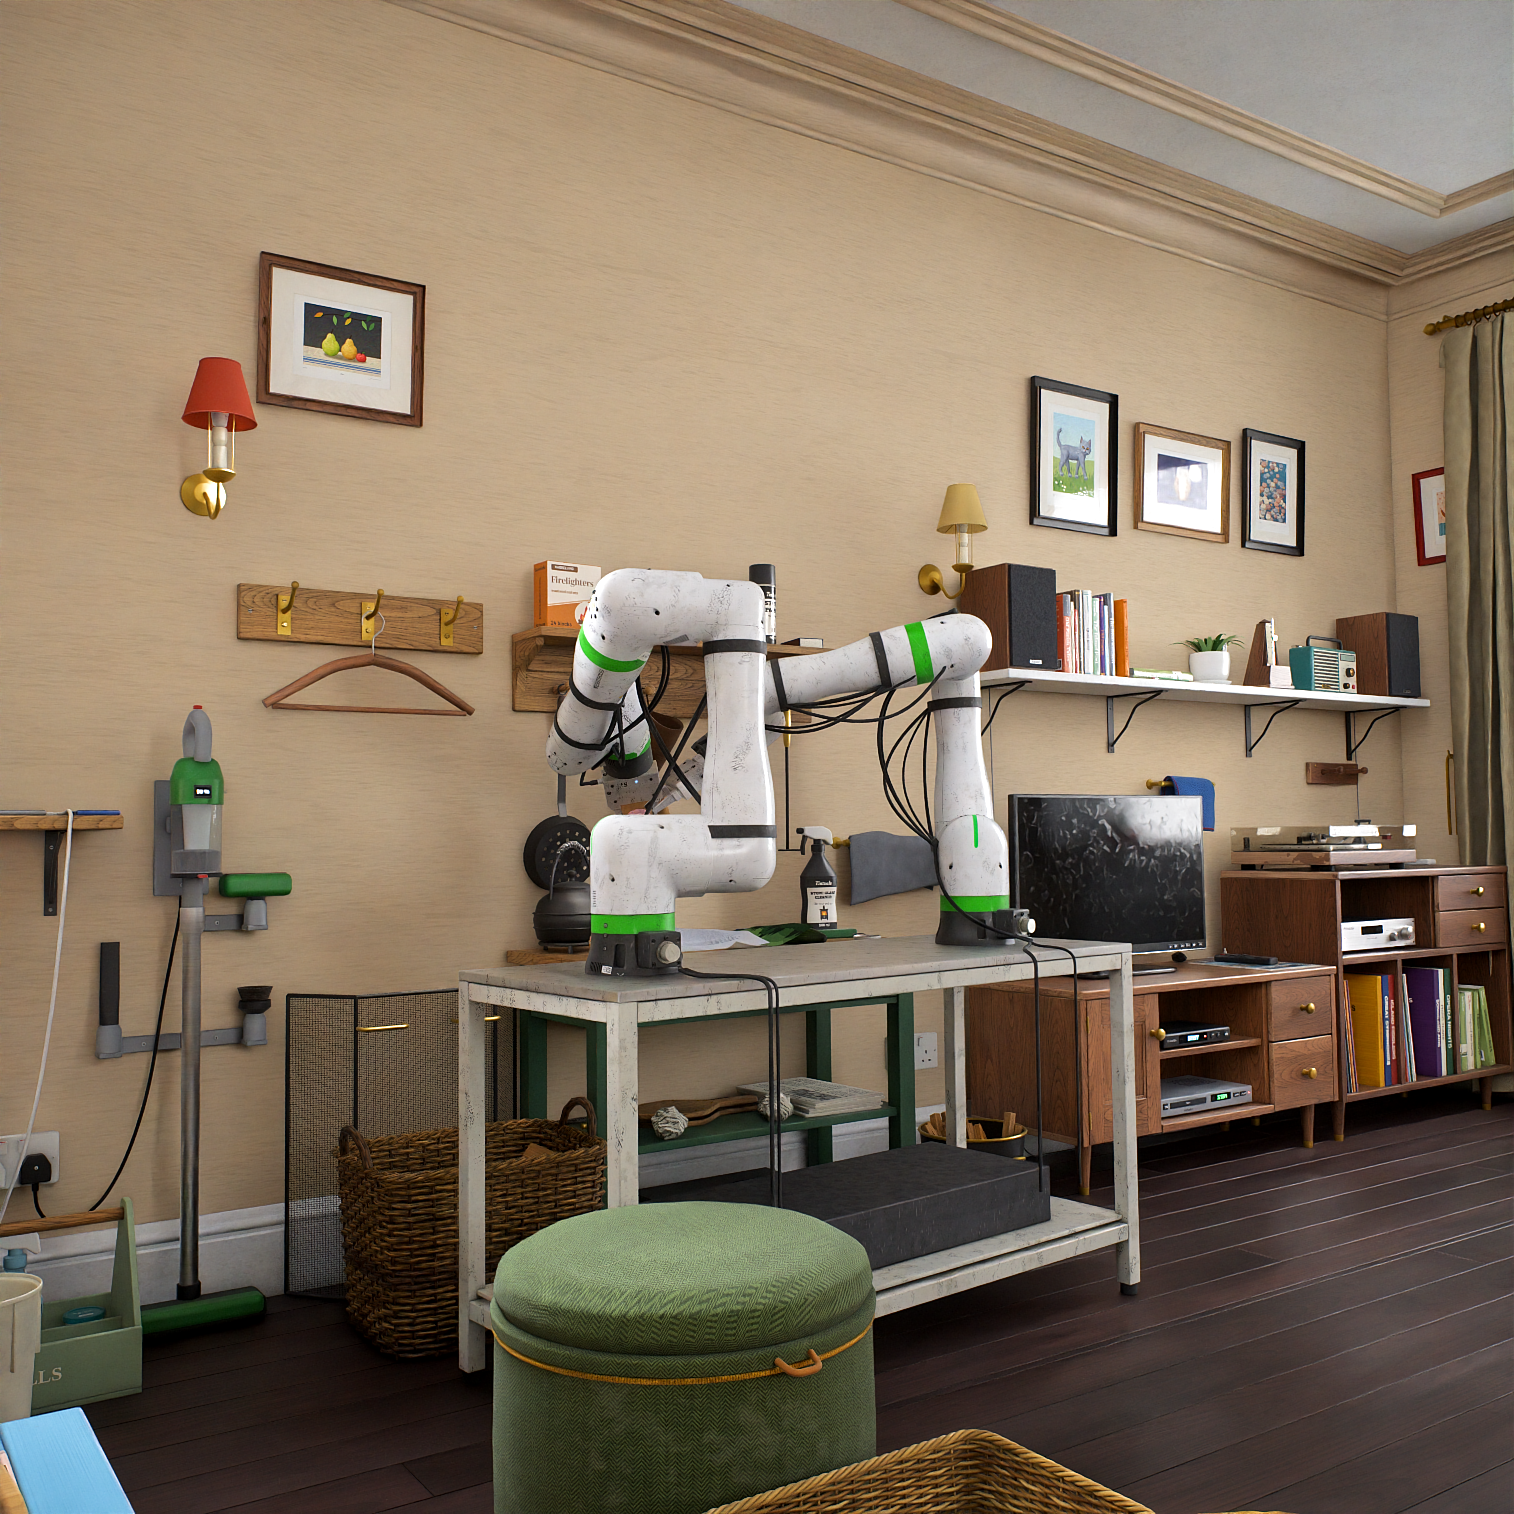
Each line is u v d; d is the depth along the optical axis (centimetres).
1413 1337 249.1
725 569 349.2
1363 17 337.6
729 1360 151.2
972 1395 225.8
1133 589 430.1
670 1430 150.4
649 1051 330.8
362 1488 195.9
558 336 327.1
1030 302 412.0
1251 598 460.8
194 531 280.6
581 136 333.1
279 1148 283.7
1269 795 460.9
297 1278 282.2
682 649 330.6
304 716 290.7
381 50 307.0
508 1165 250.6
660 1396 150.7
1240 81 365.8
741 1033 345.0
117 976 264.7
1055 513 412.2
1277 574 468.9
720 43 340.7
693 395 346.6
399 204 307.5
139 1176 269.3
